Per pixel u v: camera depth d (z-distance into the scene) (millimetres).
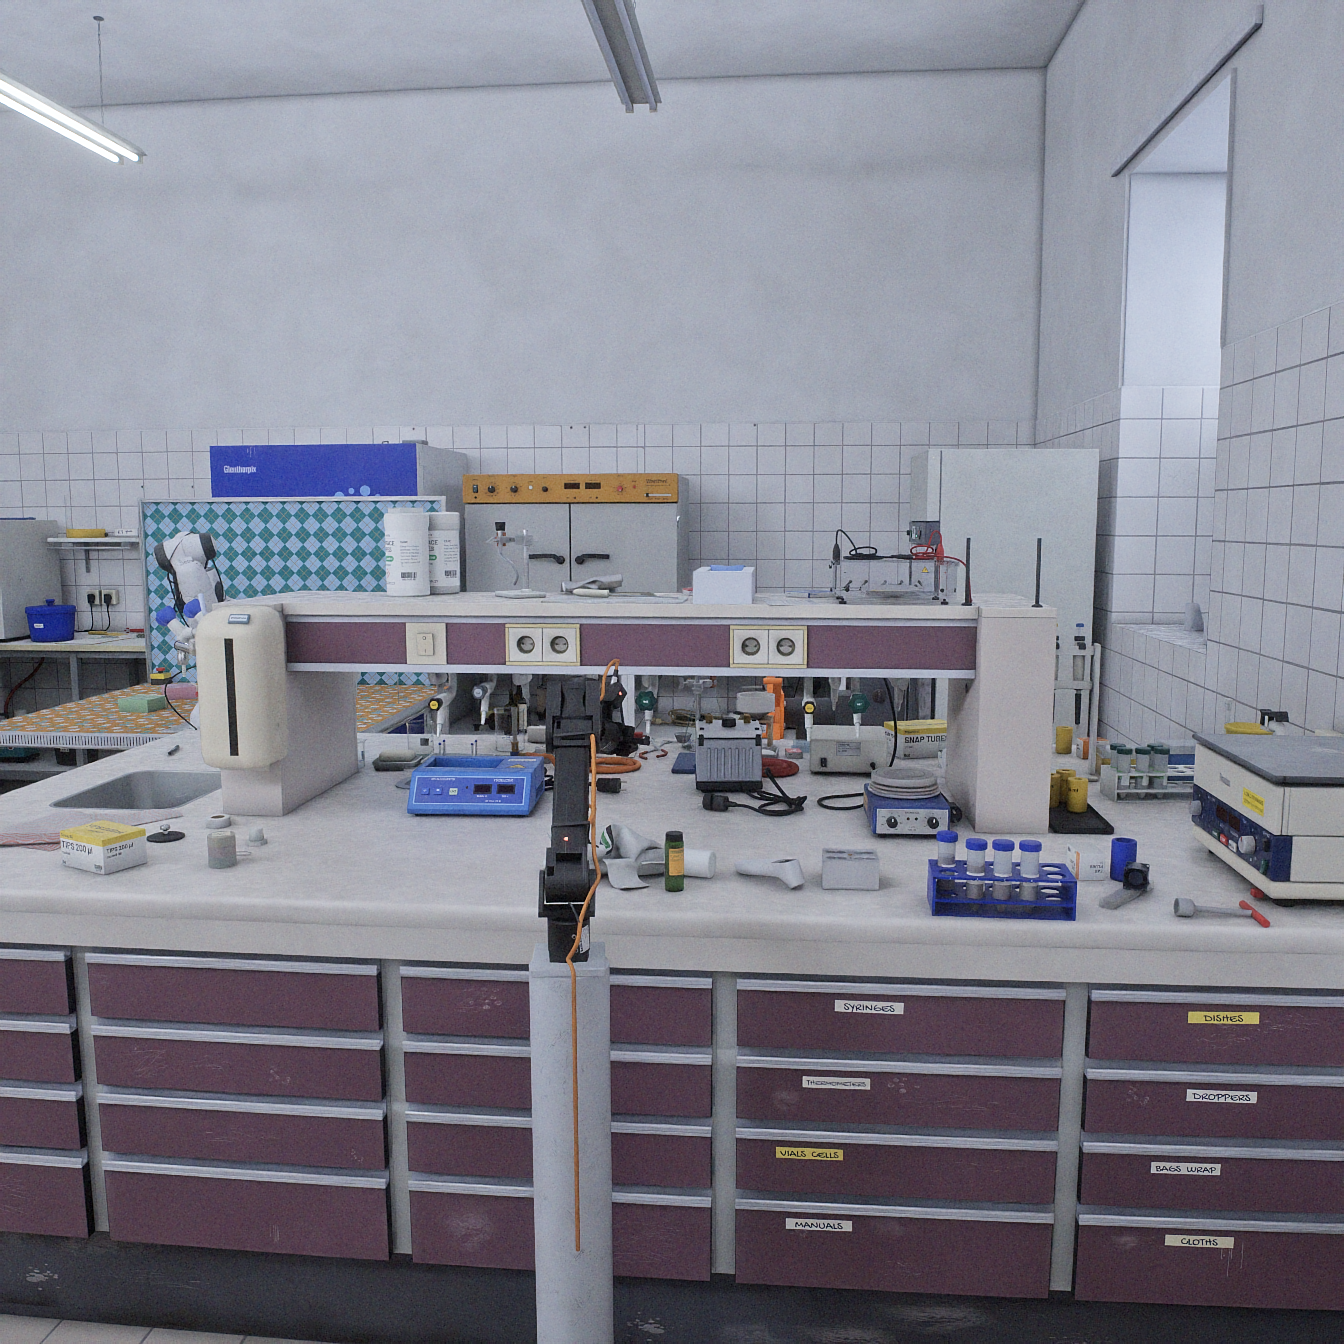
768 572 6230
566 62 5738
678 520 5511
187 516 5425
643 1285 2066
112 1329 2170
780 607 2358
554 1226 1663
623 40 4165
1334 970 1779
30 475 6556
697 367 6139
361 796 2653
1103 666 4676
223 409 6410
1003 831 2330
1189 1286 1883
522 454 6276
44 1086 2055
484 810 2454
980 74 5824
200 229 6297
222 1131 2013
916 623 2350
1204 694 3538
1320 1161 1836
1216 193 4339
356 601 2480
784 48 5568
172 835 2290
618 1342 2085
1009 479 4511
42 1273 2184
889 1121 1895
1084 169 5041
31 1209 2071
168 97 6152
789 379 6102
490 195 6129
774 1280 1950
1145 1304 1982
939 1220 1909
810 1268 1941
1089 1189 1878
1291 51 2937
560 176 6083
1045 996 1840
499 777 2487
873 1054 1901
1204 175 4335
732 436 6159
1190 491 4475
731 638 2385
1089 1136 1884
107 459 6501
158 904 1944
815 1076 1898
